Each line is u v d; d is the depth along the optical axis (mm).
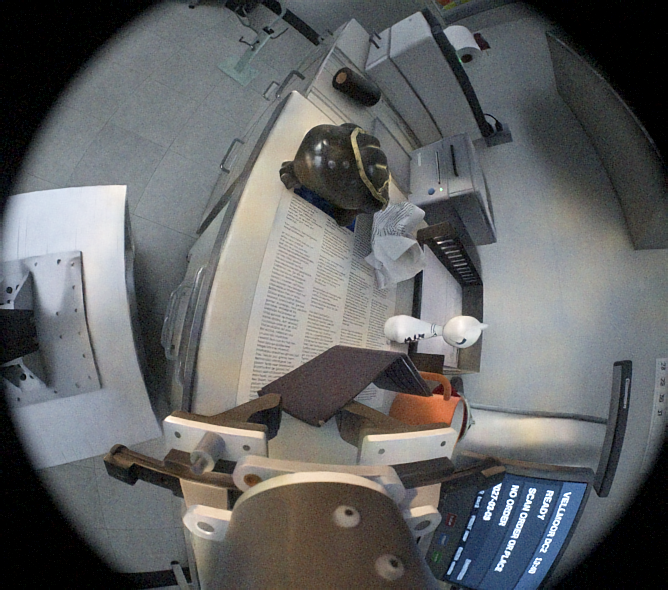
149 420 285
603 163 369
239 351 165
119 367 260
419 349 383
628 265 326
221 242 161
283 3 462
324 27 1032
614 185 345
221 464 67
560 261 486
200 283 218
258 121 584
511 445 465
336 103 359
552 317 480
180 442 67
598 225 402
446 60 356
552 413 390
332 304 240
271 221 189
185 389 149
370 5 815
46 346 161
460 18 749
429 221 567
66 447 159
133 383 275
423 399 301
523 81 590
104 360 242
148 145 571
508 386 525
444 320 485
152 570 373
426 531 56
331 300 239
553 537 182
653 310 255
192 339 157
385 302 314
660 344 225
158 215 643
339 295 248
